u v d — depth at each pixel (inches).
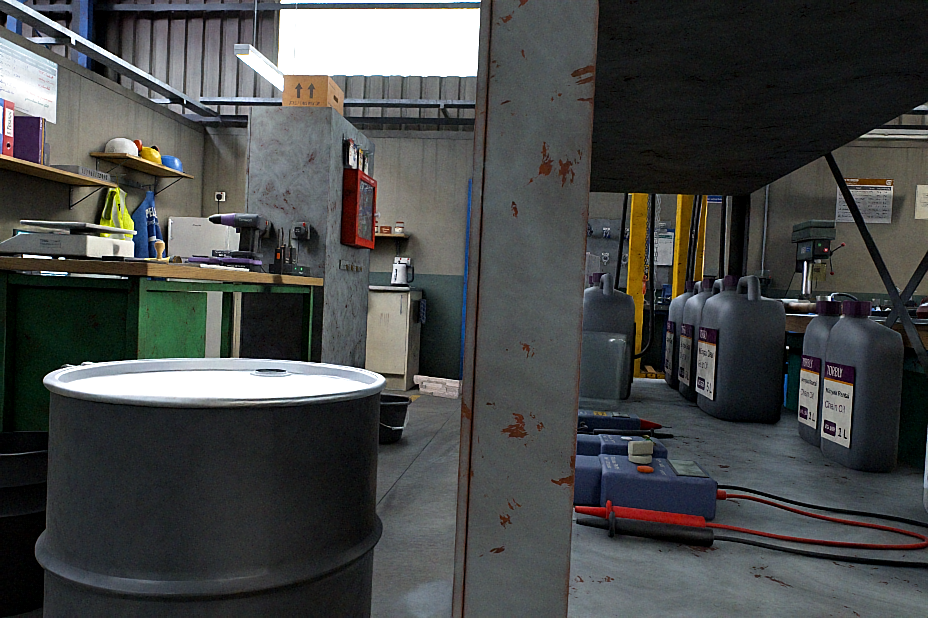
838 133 47.29
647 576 21.31
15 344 85.85
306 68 278.78
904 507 30.29
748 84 37.81
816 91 38.47
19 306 85.68
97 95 209.85
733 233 76.12
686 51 33.32
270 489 34.01
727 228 250.43
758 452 40.40
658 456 33.86
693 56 33.94
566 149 9.36
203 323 100.90
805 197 246.88
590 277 72.47
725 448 41.10
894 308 42.16
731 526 25.54
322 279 142.12
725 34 31.01
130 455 32.72
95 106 209.20
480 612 9.64
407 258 263.73
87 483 33.48
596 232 255.08
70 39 190.08
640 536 24.46
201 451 32.78
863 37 30.62
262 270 145.18
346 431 37.12
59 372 39.02
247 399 33.05
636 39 32.09
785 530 26.37
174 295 92.72
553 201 9.40
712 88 38.80
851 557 23.38
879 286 244.44
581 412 44.78
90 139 207.70
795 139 49.51
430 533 100.92
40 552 36.01
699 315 59.35
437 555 92.58
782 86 37.88
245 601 33.65
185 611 32.90
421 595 80.13
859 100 39.73
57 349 85.16
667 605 19.33
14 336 85.56
